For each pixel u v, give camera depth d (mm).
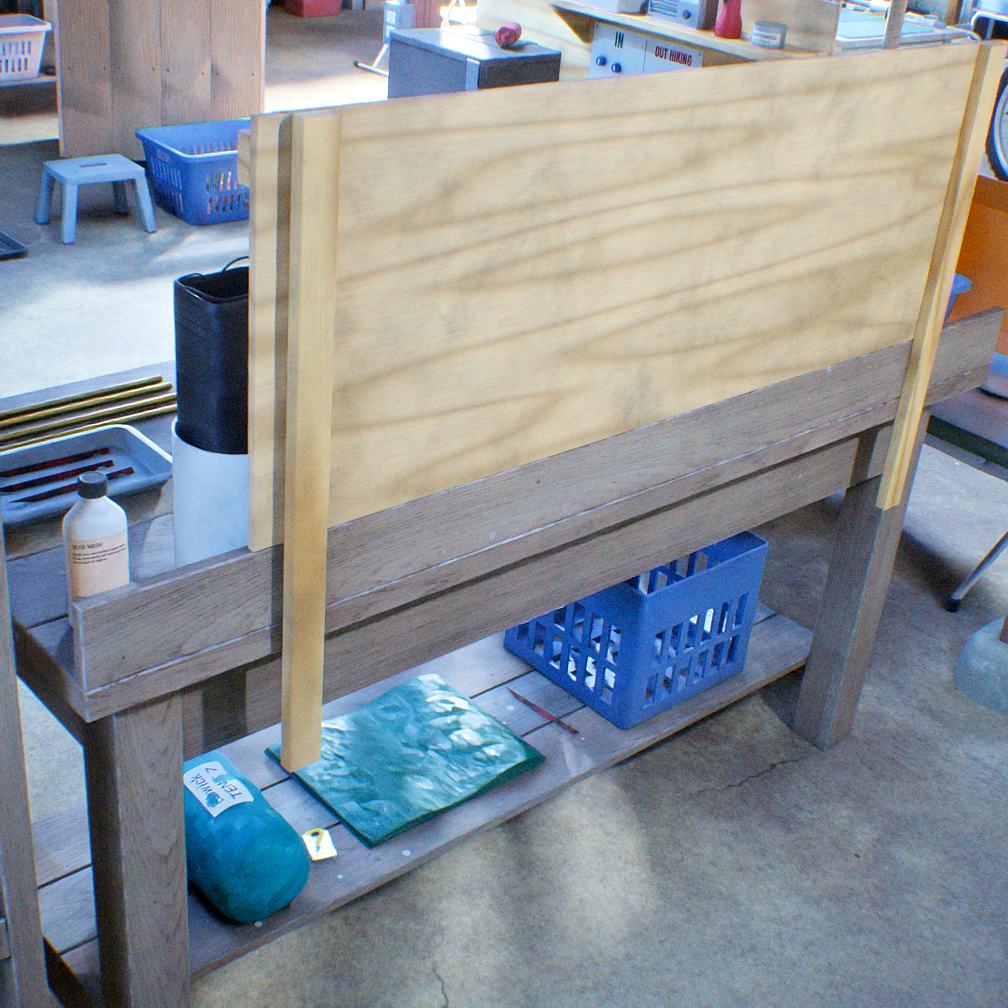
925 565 3530
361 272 1465
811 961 2328
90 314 4489
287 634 1593
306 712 1652
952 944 2387
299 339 1422
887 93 1950
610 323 1760
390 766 2378
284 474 1508
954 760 2839
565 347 1722
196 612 1505
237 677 1677
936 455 4105
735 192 1817
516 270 1613
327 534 1586
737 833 2593
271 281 1394
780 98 1800
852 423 2250
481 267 1575
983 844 2620
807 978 2295
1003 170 5671
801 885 2486
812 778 2752
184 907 1769
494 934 2324
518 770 2396
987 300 2744
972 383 2470
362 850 2210
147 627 1469
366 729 2465
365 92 7472
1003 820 2686
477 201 1531
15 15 6465
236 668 1670
